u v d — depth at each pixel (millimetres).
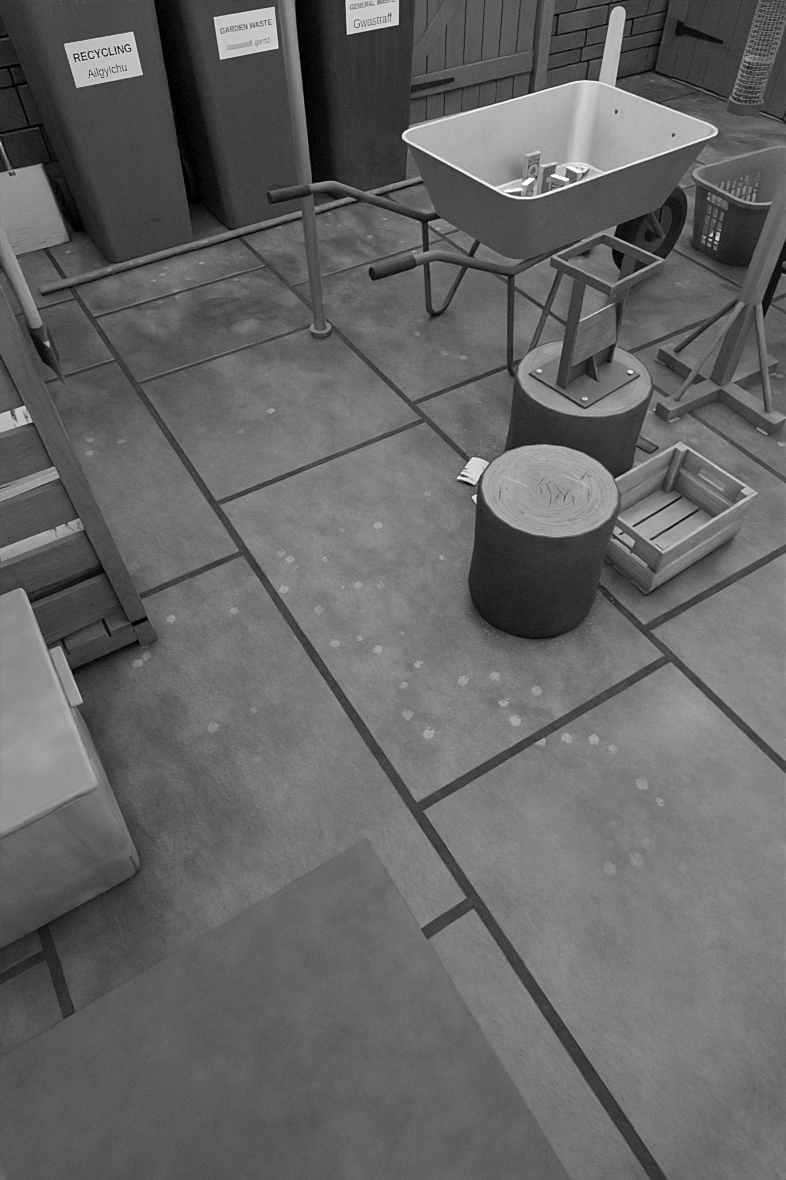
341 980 1388
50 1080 1295
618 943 1426
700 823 1572
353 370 2621
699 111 4122
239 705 1769
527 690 1785
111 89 2691
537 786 1630
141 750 1698
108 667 1843
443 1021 1343
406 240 3222
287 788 1635
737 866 1515
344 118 3210
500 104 2498
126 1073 1300
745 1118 1251
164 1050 1321
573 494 1688
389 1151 1226
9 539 1493
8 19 2620
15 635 1377
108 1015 1357
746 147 3801
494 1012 1355
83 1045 1327
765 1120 1249
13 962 1419
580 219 2272
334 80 3084
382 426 2423
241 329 2797
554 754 1678
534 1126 1244
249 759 1680
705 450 2326
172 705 1772
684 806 1597
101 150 2807
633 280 1728
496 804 1605
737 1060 1303
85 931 1453
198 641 1889
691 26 4218
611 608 1938
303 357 2675
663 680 1797
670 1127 1244
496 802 1608
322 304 2679
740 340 2334
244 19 2760
